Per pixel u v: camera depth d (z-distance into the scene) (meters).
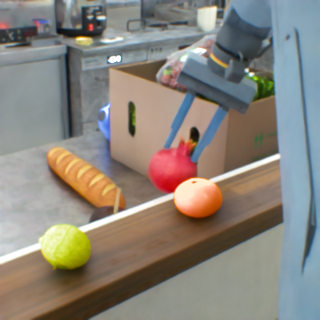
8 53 2.368
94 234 0.708
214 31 3.000
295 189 0.286
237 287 0.840
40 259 0.653
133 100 1.196
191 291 0.761
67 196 1.136
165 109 1.117
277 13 0.363
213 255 0.731
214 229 0.729
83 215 1.064
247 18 0.725
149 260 0.657
